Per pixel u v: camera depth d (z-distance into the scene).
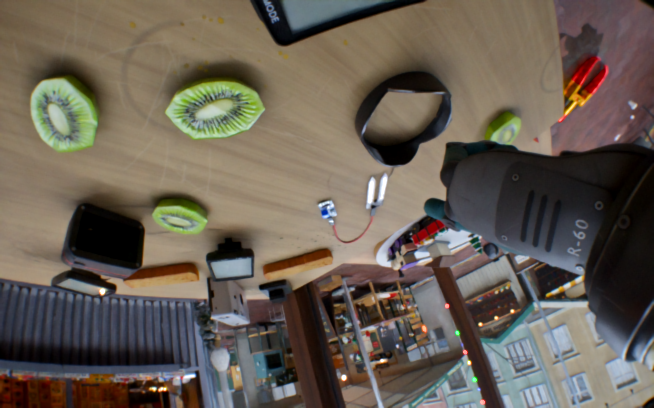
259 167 0.204
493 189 0.091
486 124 0.228
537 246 0.077
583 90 1.536
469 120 0.217
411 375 6.091
